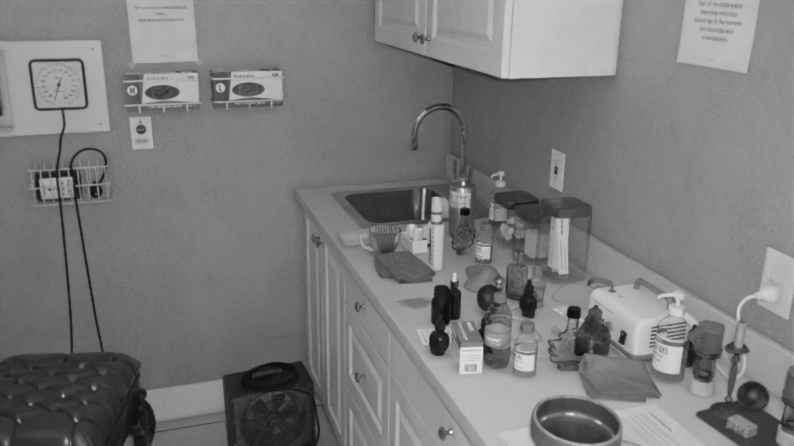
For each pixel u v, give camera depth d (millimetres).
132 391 2344
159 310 2855
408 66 2872
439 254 2084
